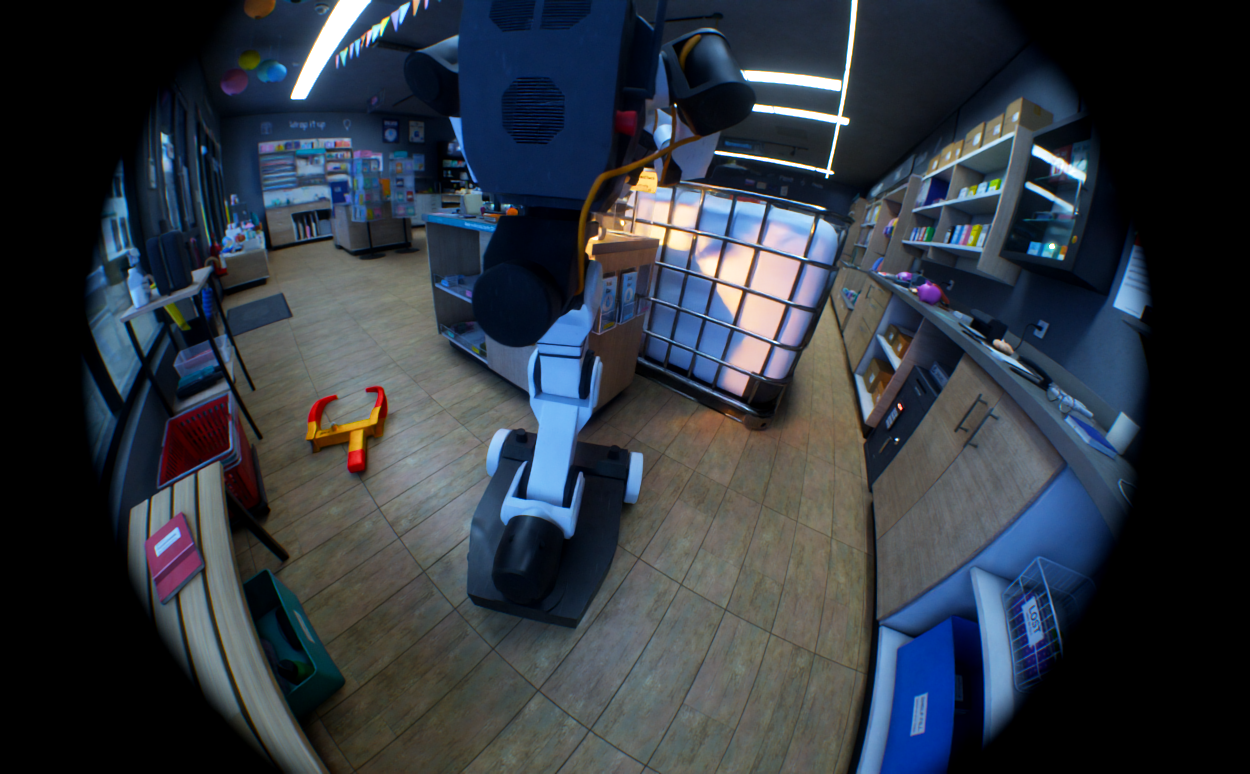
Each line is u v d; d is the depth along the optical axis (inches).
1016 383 19.50
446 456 47.52
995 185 39.19
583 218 14.82
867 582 33.88
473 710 19.21
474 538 30.52
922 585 22.00
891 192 124.19
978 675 14.24
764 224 49.17
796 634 28.50
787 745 17.22
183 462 21.86
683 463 53.91
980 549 17.03
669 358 73.40
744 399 67.94
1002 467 18.51
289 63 78.84
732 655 26.79
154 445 18.35
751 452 58.12
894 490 38.16
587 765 16.35
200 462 26.28
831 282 50.06
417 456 46.22
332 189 151.94
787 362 57.62
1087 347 18.20
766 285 53.63
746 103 14.07
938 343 49.27
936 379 44.82
